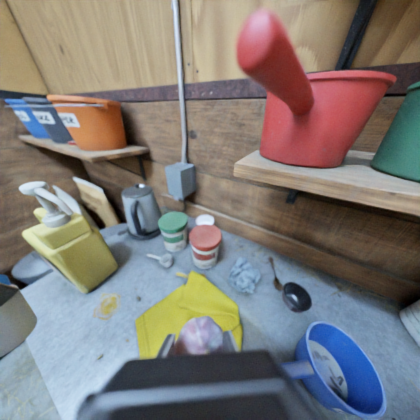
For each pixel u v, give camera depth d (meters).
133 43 0.523
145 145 0.742
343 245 0.474
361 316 0.401
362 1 0.257
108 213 1.163
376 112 0.313
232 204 0.632
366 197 0.144
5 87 0.839
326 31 0.298
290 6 0.306
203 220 0.673
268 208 0.552
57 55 0.769
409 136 0.154
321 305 0.422
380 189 0.137
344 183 0.148
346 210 0.425
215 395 0.064
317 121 0.157
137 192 0.553
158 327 0.359
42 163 1.049
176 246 0.550
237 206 0.623
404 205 0.133
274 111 0.186
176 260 0.536
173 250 0.560
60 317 0.371
